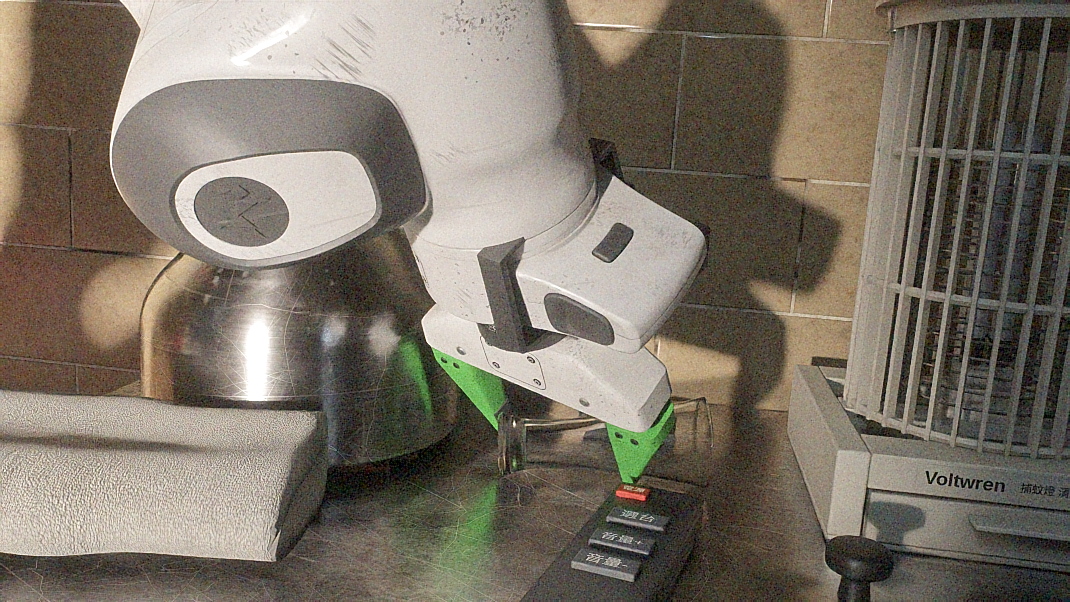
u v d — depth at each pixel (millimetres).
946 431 538
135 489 391
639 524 425
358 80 310
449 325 476
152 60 318
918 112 493
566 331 382
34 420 446
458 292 391
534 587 364
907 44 498
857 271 692
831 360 706
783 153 685
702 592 416
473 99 317
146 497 388
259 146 303
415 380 528
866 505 477
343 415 503
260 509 387
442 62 306
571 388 448
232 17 308
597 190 394
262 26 303
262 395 491
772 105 680
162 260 777
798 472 581
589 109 701
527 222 361
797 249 696
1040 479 454
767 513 512
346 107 308
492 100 319
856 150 677
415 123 323
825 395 570
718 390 724
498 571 423
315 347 490
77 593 380
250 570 409
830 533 476
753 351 714
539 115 332
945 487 462
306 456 432
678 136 694
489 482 530
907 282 497
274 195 319
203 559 416
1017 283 525
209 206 320
